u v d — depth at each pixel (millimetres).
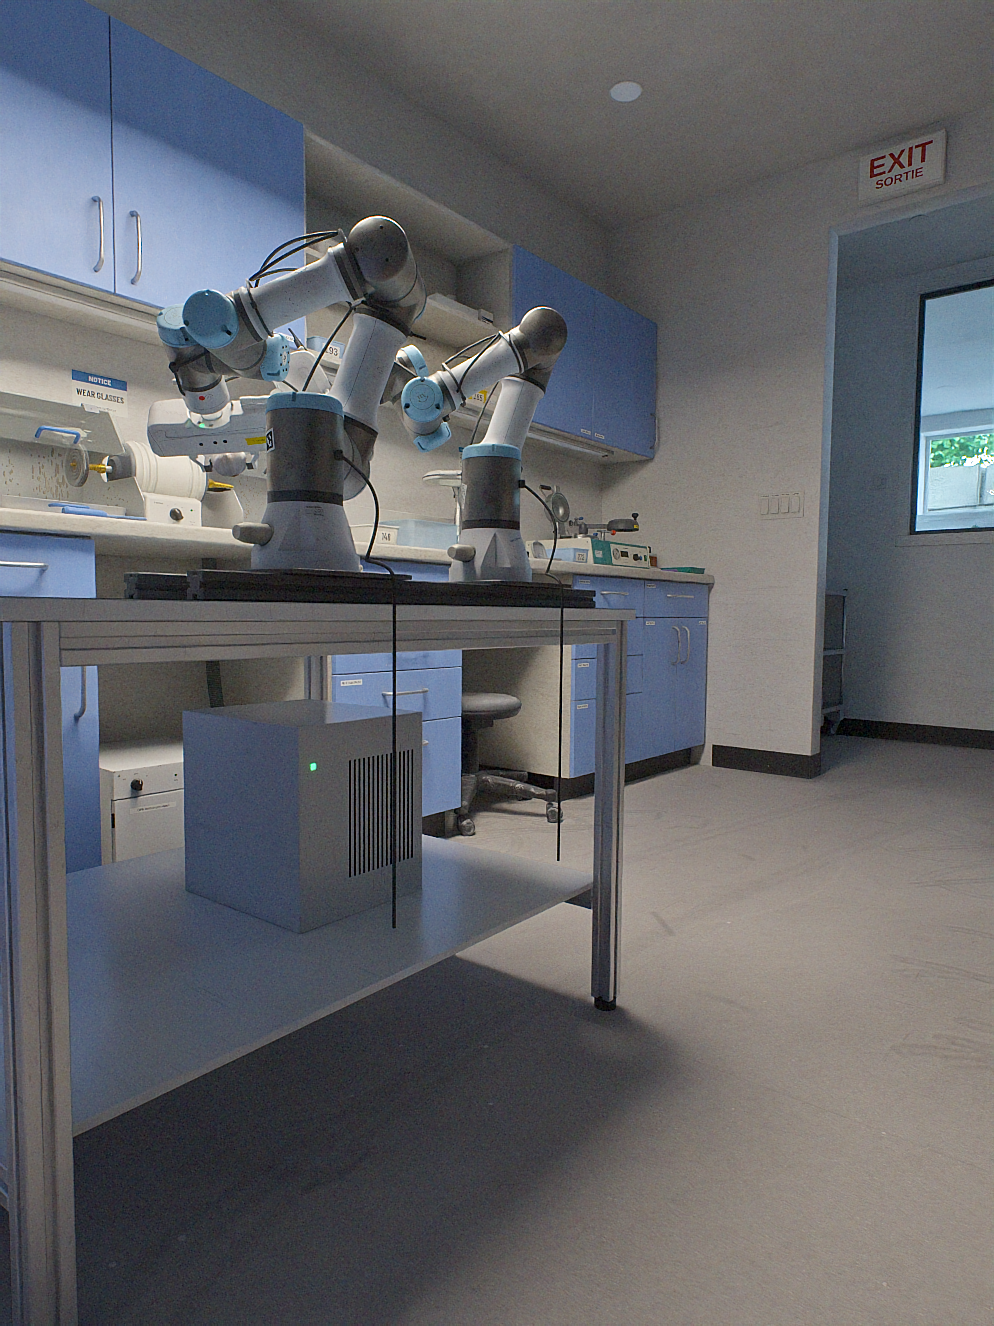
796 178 3569
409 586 1039
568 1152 1104
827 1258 926
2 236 1803
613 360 3709
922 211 3359
